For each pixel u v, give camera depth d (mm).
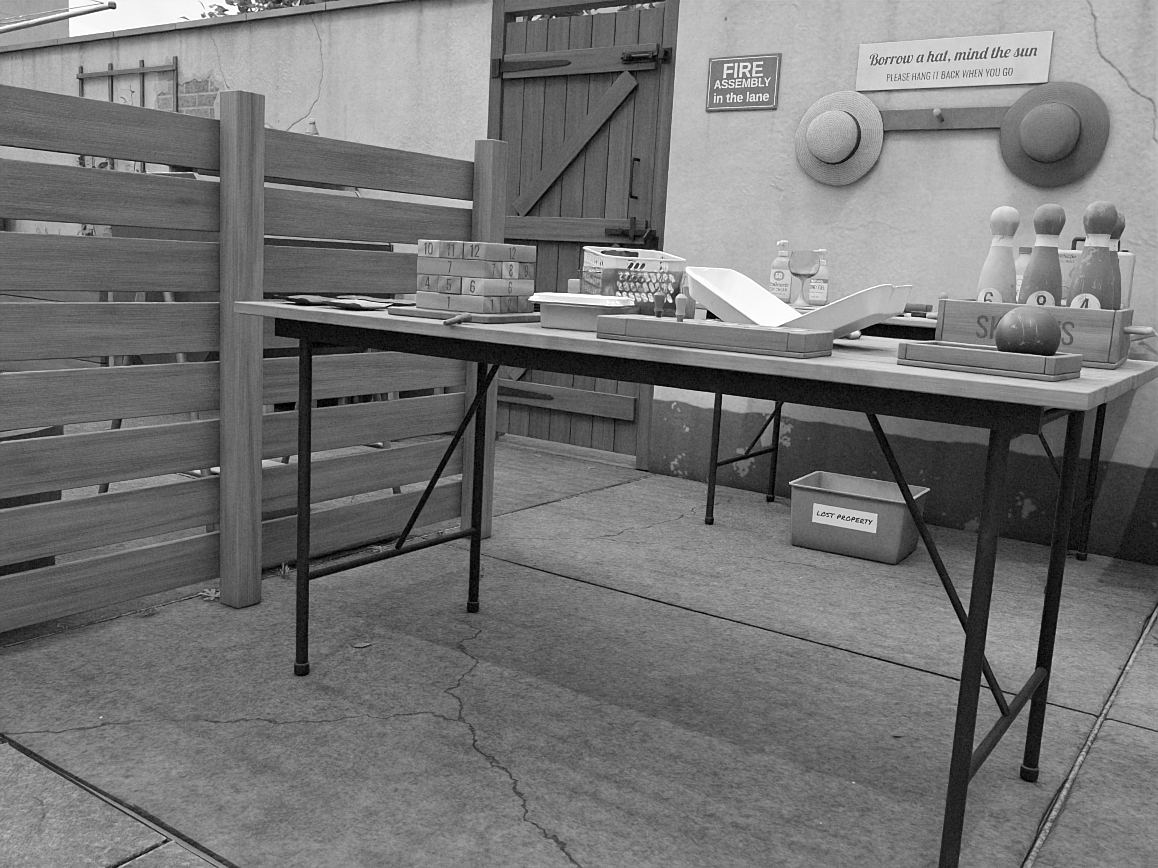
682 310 1508
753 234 4015
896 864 1550
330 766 1750
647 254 1969
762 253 4002
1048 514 3509
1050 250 1637
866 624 2613
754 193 3996
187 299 2710
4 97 1952
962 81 3520
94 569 2231
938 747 1947
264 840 1522
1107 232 1527
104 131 2119
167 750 1774
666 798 1709
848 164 3736
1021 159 3412
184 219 2295
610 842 1566
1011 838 1639
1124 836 1664
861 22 3701
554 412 4655
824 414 3924
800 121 3864
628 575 2911
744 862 1535
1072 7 3317
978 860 1572
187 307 2331
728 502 3891
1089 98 3284
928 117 3583
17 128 1979
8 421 2039
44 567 2153
